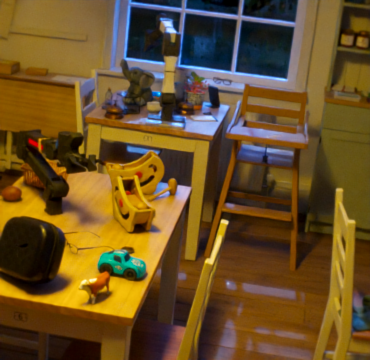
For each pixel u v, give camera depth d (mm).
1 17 5336
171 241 3496
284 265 4628
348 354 3441
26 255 2429
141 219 2952
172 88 4377
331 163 4953
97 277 2443
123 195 2989
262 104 5269
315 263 4695
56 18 5314
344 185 4983
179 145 4364
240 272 4483
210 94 4862
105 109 4559
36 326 2464
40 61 5425
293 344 3793
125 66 4622
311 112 5233
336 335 3912
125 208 2969
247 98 4753
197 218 4469
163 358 2726
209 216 5104
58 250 2439
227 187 4555
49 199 3034
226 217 5240
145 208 2933
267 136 4329
